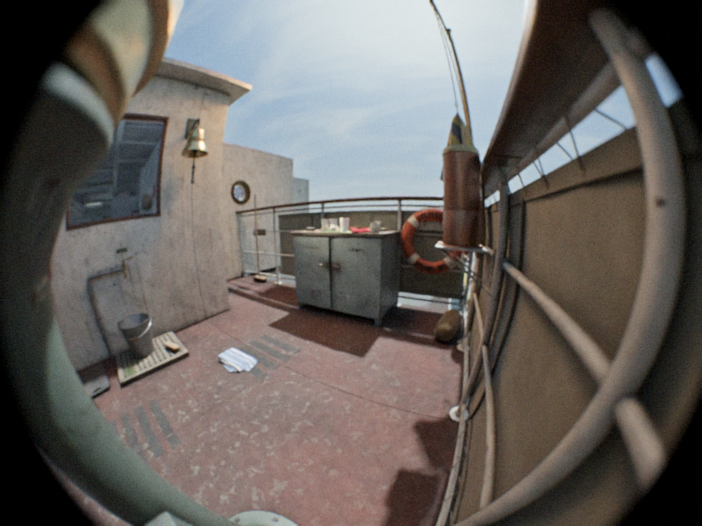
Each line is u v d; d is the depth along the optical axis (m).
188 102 1.113
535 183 0.325
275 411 0.821
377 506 0.386
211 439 0.564
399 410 0.858
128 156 1.779
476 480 0.284
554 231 0.262
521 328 0.396
